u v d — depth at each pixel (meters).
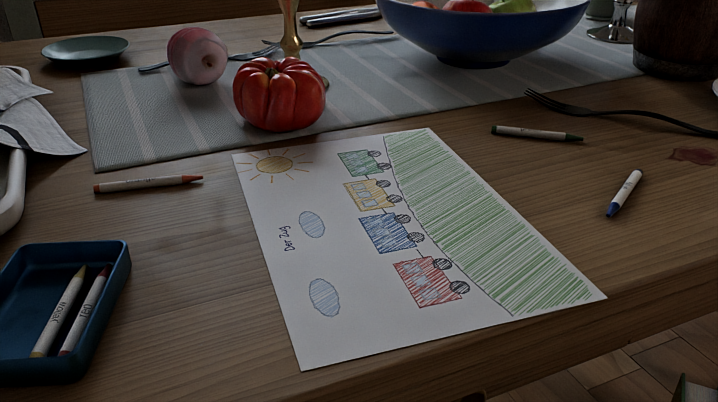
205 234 0.468
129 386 0.336
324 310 0.390
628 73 0.795
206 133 0.629
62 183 0.539
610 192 0.525
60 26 1.346
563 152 0.593
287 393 0.332
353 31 0.914
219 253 0.446
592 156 0.585
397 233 0.468
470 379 0.393
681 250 0.449
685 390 0.389
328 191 0.525
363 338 0.368
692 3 0.719
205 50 0.711
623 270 0.428
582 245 0.455
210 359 0.354
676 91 0.740
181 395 0.331
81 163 0.573
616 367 1.352
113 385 0.337
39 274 0.421
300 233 0.468
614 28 0.935
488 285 0.413
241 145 0.604
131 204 0.507
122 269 0.407
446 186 0.533
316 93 0.602
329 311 0.390
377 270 0.427
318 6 1.569
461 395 0.398
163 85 0.756
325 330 0.374
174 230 0.473
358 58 0.852
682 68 0.761
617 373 1.337
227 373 0.345
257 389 0.334
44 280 0.415
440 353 0.362
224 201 0.511
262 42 0.926
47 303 0.394
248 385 0.337
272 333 0.373
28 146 0.547
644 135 0.628
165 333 0.373
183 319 0.384
